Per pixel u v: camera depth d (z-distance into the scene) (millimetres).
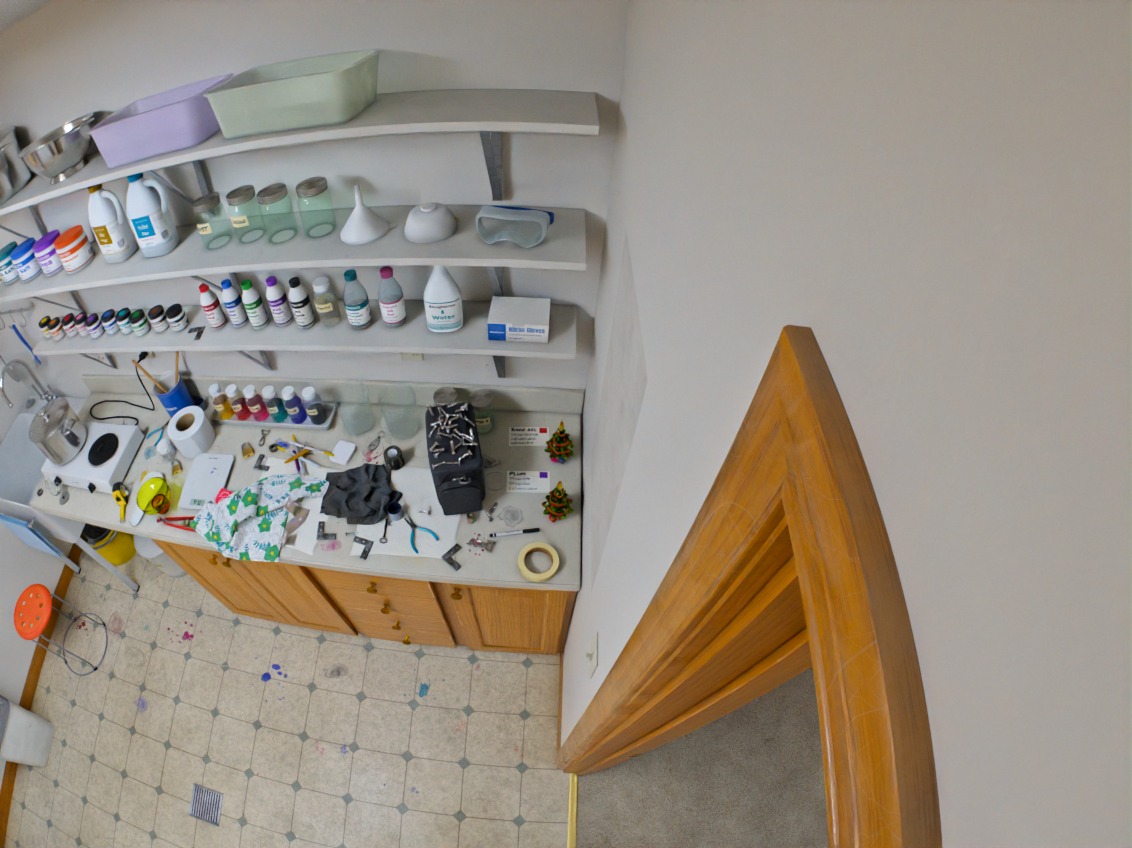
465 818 1658
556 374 1662
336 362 1643
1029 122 80
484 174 1155
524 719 1942
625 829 1649
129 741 1609
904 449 151
